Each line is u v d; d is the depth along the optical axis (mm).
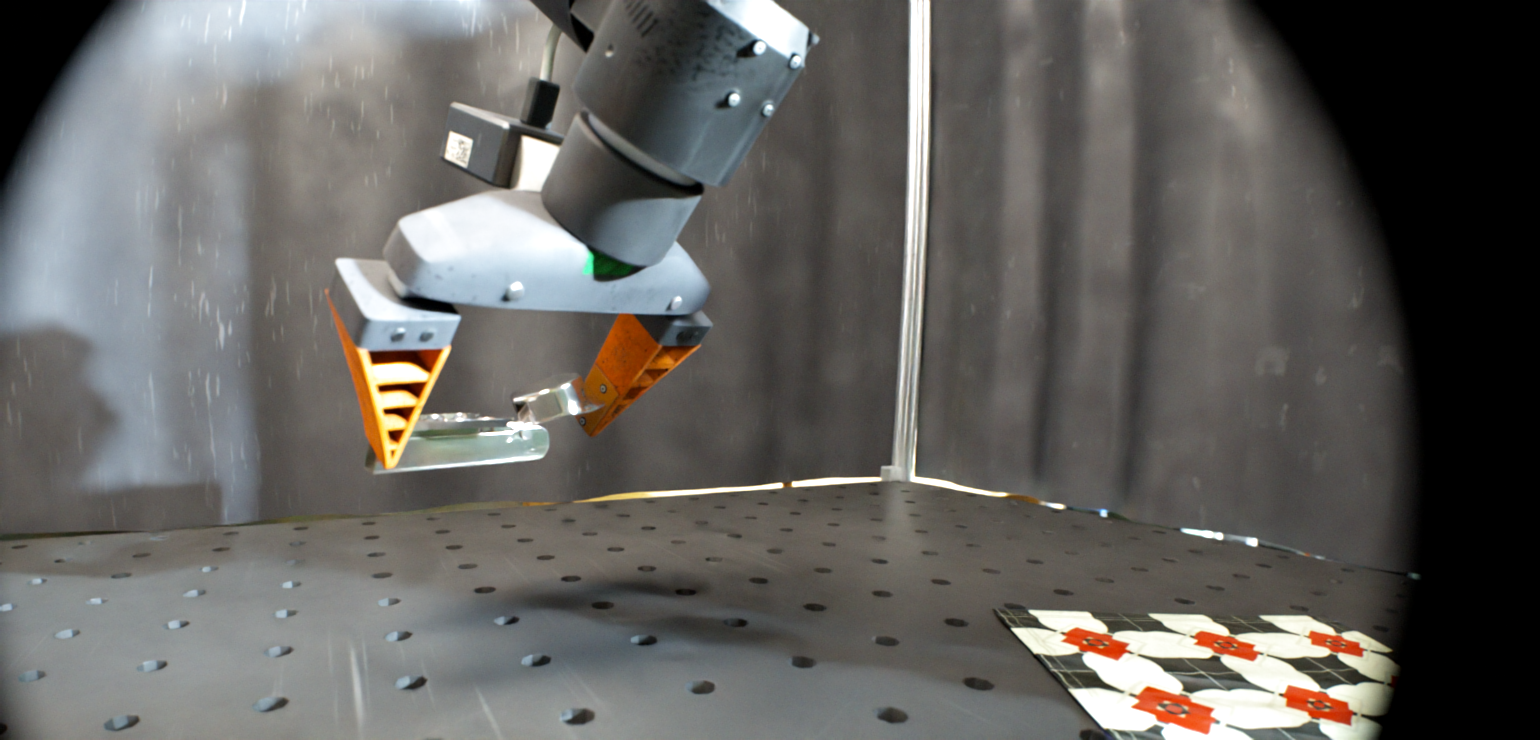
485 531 497
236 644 270
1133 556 457
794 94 711
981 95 718
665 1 161
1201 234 522
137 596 318
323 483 538
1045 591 376
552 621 315
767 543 480
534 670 261
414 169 530
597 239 205
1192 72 507
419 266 181
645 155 191
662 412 685
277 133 480
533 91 239
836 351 802
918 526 552
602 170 193
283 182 489
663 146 182
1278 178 468
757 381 729
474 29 547
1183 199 532
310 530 483
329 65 488
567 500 625
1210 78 495
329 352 523
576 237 206
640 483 688
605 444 653
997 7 676
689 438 701
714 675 261
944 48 758
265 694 228
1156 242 563
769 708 235
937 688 252
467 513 562
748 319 712
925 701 241
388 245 187
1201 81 502
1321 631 291
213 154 449
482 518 543
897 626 319
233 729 202
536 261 198
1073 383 649
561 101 575
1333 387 442
